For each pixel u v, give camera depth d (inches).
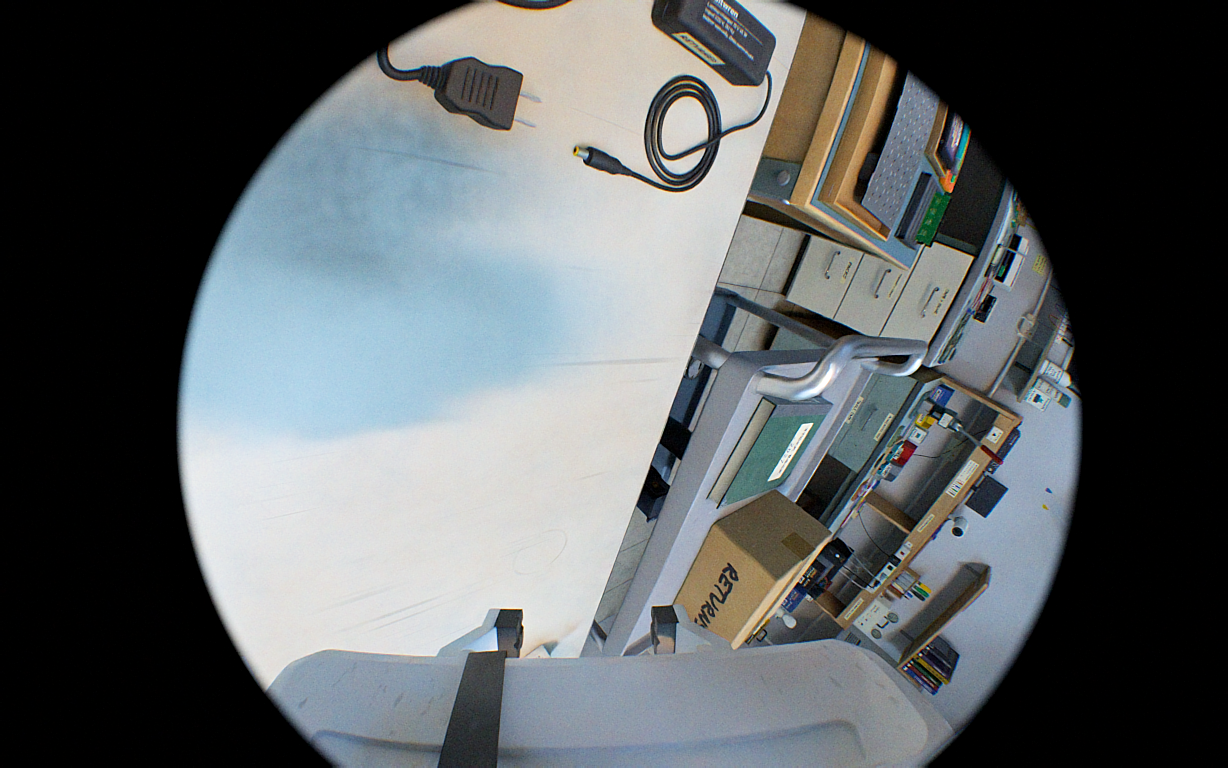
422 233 7.78
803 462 30.68
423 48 5.80
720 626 25.58
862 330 62.46
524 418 12.34
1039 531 62.86
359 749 3.23
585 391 13.40
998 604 69.36
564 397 12.94
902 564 77.03
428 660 4.67
